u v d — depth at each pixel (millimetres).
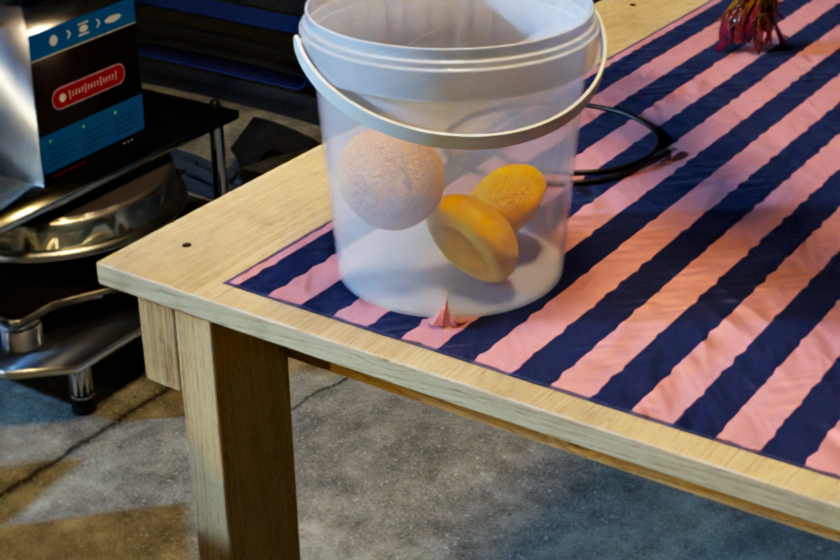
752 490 922
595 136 1403
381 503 2273
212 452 1226
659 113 1455
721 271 1160
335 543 2186
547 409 990
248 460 1252
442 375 1029
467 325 1087
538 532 2207
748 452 943
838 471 921
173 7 3694
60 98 2406
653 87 1518
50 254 2416
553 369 1033
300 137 3329
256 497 1275
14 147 2428
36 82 2353
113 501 2277
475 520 2234
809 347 1056
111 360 2651
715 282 1144
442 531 2211
